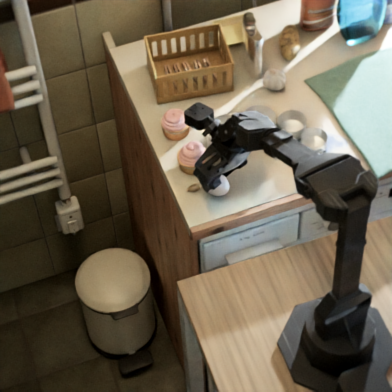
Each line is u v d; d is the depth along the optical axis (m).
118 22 2.212
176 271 2.219
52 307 2.819
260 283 1.871
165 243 2.252
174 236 2.088
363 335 1.702
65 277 2.879
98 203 2.694
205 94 2.076
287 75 2.108
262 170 1.950
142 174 2.272
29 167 2.315
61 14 2.134
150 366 2.689
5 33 2.120
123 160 2.535
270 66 2.127
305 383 1.729
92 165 2.562
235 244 1.970
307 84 2.086
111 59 2.190
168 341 2.735
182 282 1.880
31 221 2.649
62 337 2.756
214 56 2.144
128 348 2.665
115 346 2.649
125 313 2.489
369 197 1.442
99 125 2.453
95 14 2.170
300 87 2.085
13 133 2.366
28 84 2.114
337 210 1.455
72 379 2.674
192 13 2.272
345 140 1.988
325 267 1.888
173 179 1.944
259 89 2.086
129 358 2.657
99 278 2.520
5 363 2.712
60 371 2.691
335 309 1.627
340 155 1.513
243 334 1.805
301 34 2.185
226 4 2.289
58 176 2.394
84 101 2.368
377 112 2.028
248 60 2.083
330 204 1.427
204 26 2.091
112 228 2.807
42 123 2.237
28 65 2.086
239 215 1.884
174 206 1.966
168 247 2.225
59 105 2.348
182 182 1.939
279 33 2.190
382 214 2.097
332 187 1.452
